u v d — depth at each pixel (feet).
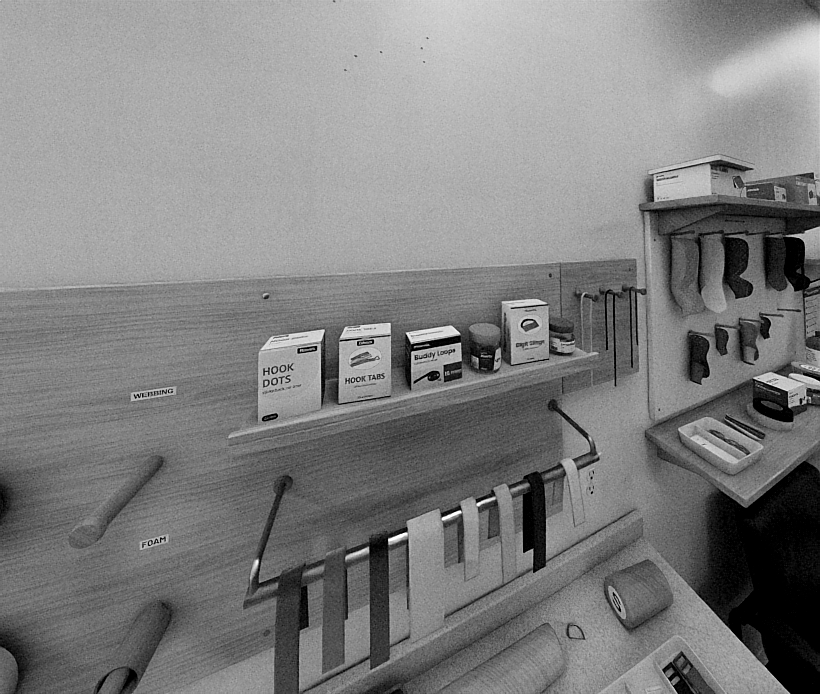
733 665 1.370
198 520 1.075
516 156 1.810
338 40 1.417
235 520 1.120
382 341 1.137
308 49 1.361
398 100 1.525
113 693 0.792
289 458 1.204
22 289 0.922
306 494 1.223
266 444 0.895
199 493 1.080
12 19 0.973
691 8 2.702
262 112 1.276
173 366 1.069
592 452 1.422
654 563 1.727
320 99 1.374
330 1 1.408
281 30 1.318
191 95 1.177
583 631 1.532
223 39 1.228
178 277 1.138
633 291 1.971
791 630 1.816
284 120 1.310
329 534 1.250
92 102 1.054
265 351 0.981
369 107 1.464
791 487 2.412
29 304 0.925
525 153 1.839
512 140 1.803
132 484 0.910
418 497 1.412
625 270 2.065
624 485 2.077
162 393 1.051
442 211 1.598
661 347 2.214
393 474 1.370
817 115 3.889
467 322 1.556
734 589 2.629
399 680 1.333
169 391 1.060
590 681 1.343
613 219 2.134
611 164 2.151
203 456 1.091
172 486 1.050
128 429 1.009
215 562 1.088
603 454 2.004
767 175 3.173
